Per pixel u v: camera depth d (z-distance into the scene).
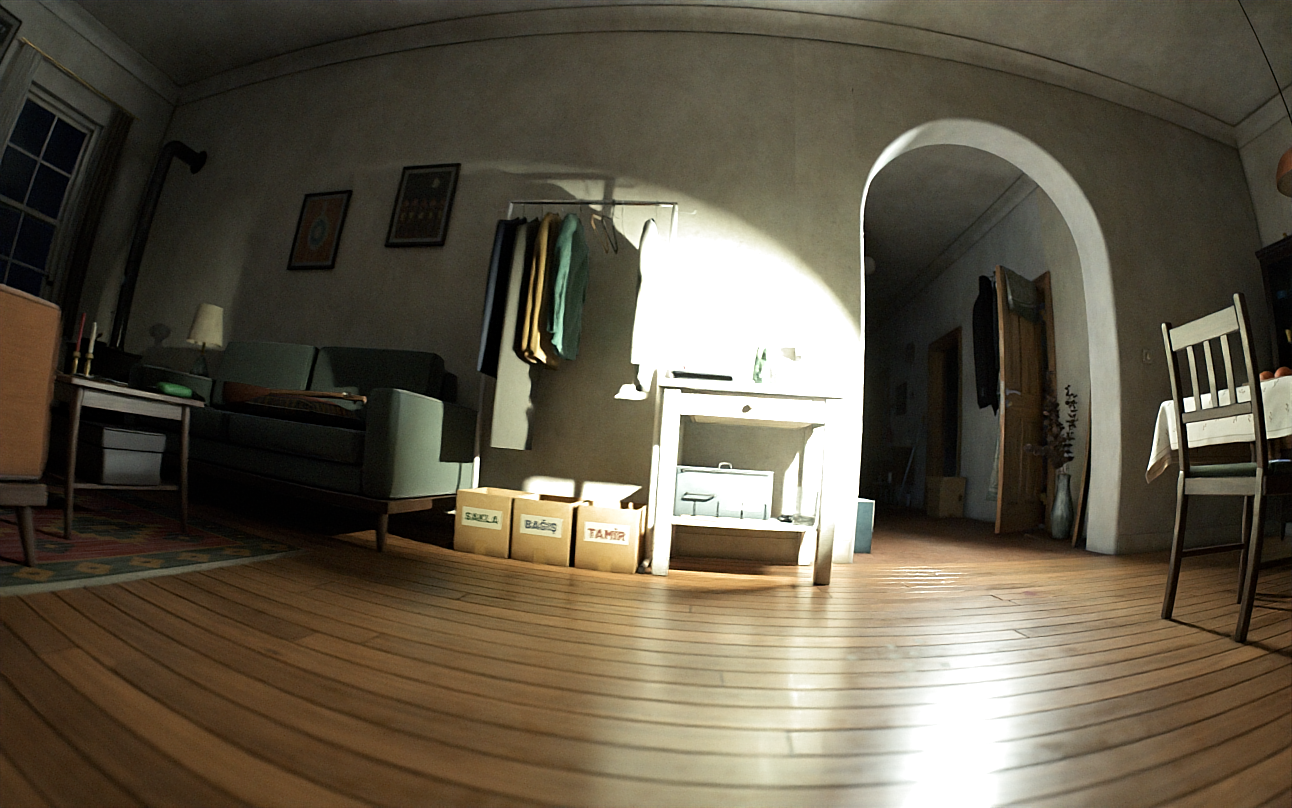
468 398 2.854
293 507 2.495
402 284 2.970
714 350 2.831
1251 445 1.342
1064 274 3.975
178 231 3.165
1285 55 1.896
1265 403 1.250
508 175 3.034
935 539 3.668
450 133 3.104
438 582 1.622
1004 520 3.716
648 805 0.590
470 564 1.962
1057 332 4.087
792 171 2.958
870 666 1.159
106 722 0.389
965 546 3.261
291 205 3.108
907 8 2.810
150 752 0.387
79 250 2.610
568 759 0.692
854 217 2.903
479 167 3.054
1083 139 2.930
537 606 1.524
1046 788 0.550
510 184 3.025
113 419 2.512
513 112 3.101
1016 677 1.003
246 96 3.313
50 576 0.681
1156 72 2.649
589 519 2.181
